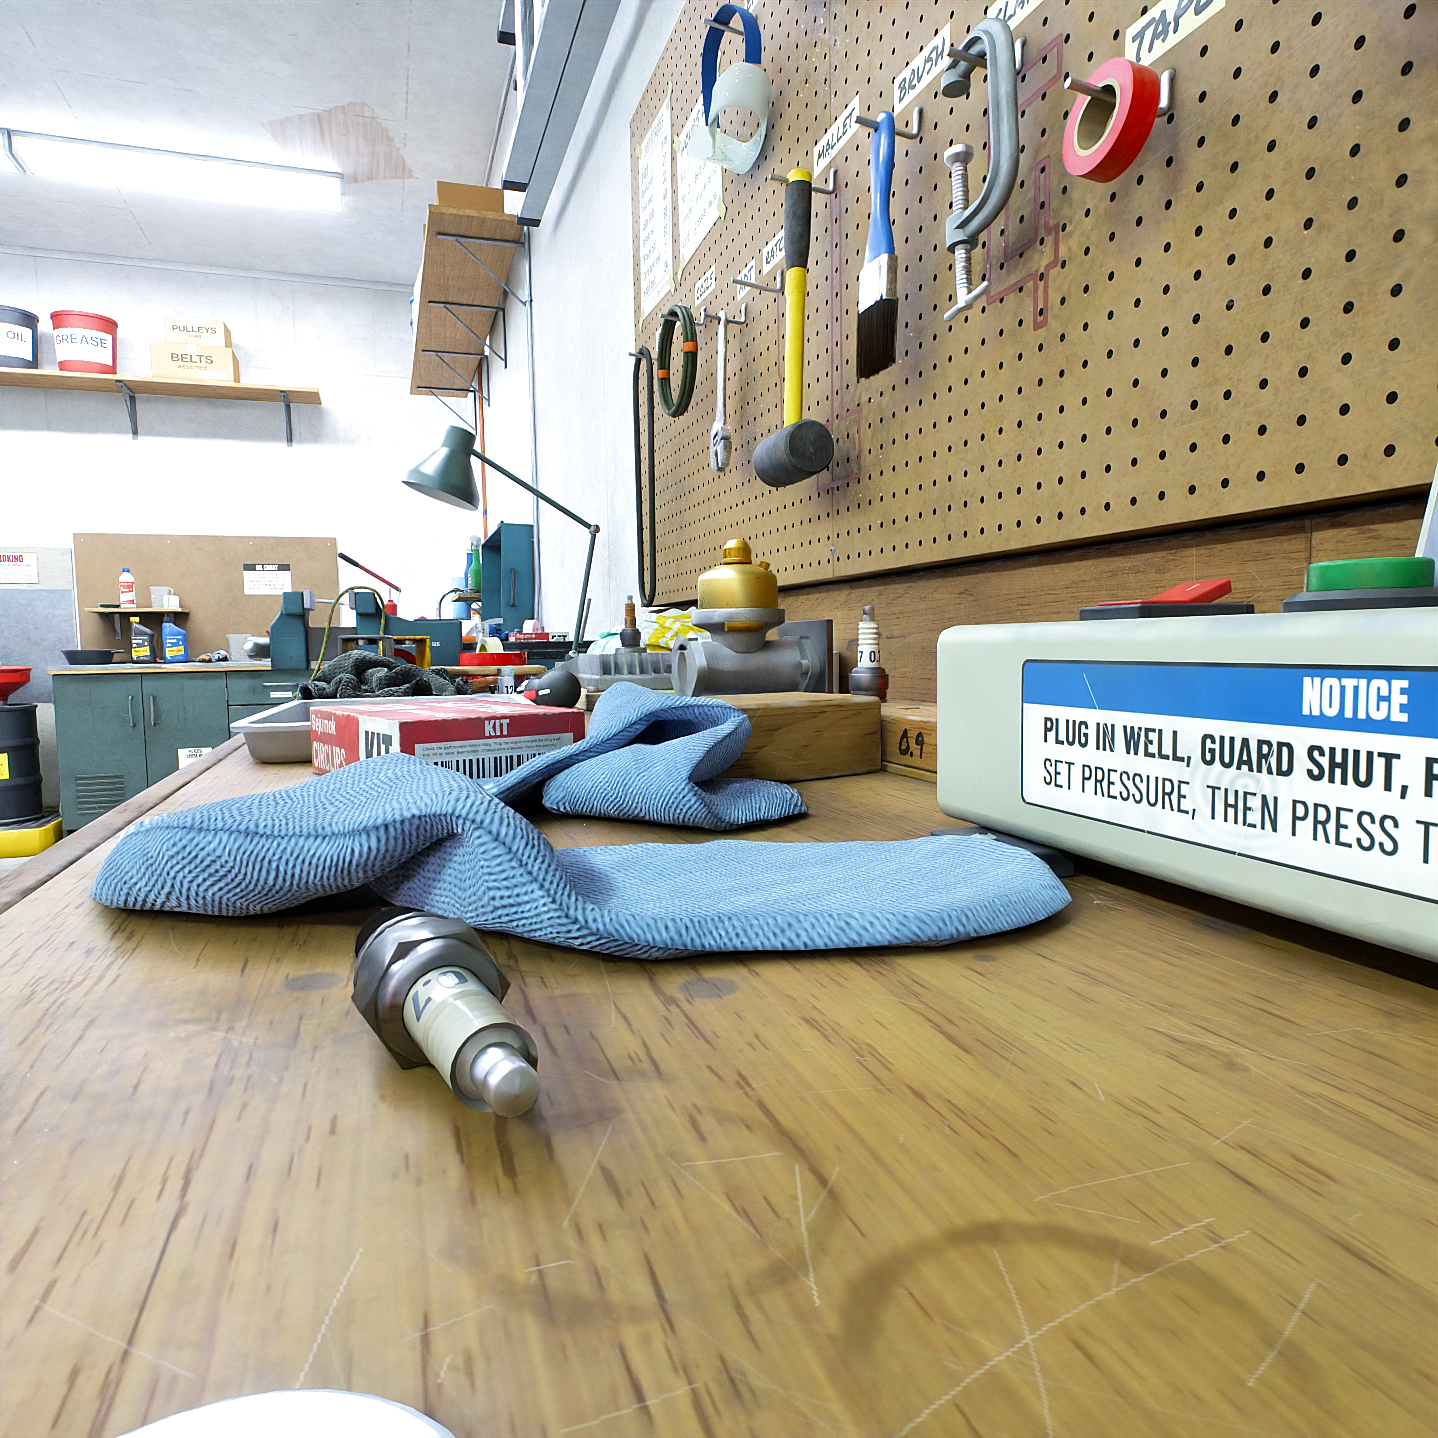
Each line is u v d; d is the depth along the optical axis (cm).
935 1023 17.4
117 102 390.3
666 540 176.1
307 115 400.2
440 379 522.3
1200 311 61.1
